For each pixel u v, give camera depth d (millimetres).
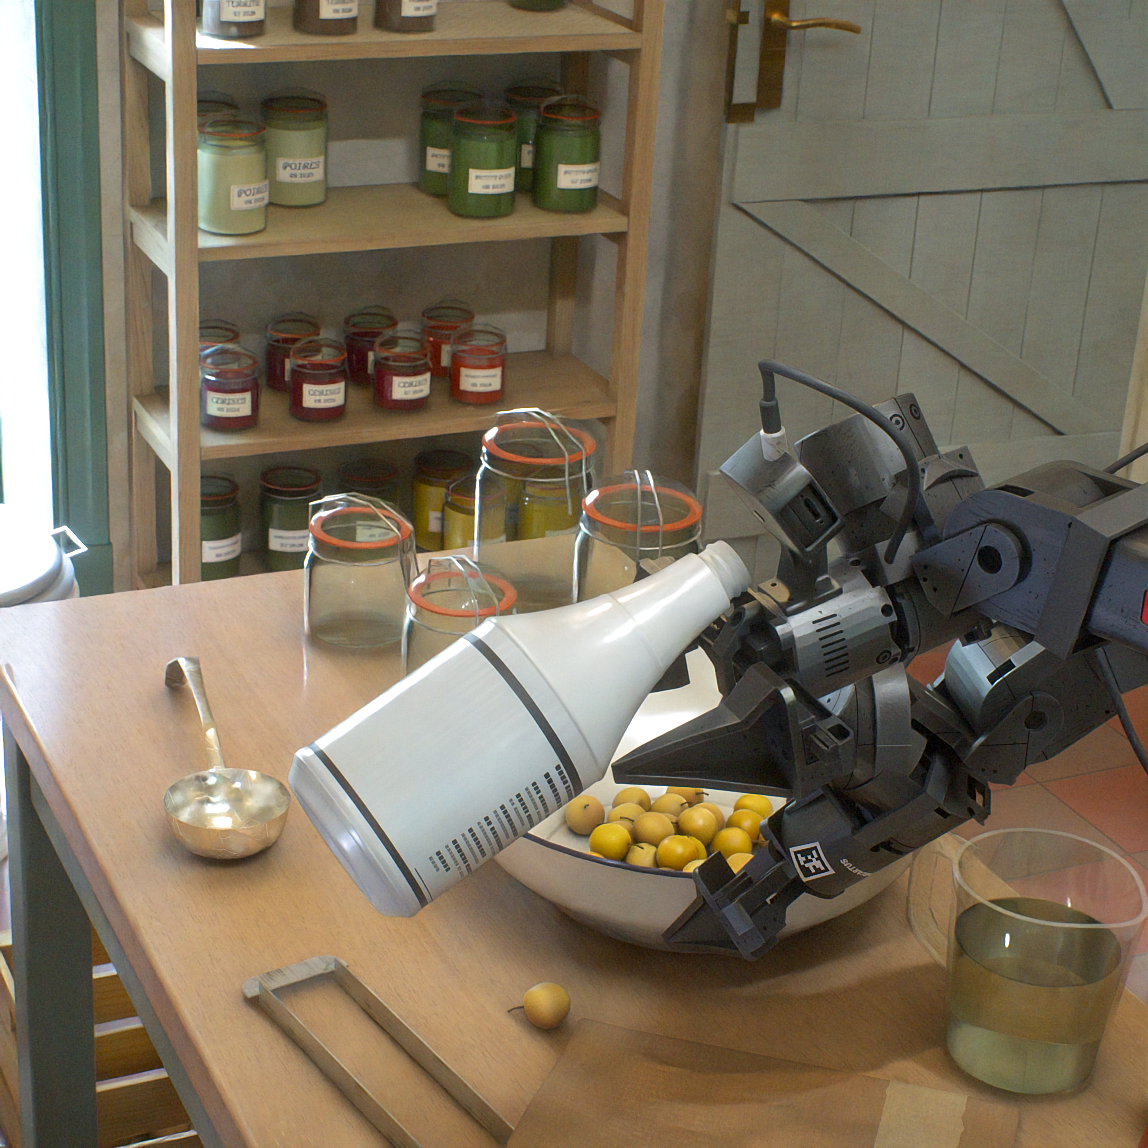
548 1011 1483
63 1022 2124
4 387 3915
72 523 3704
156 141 3531
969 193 3835
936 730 1263
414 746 998
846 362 3870
